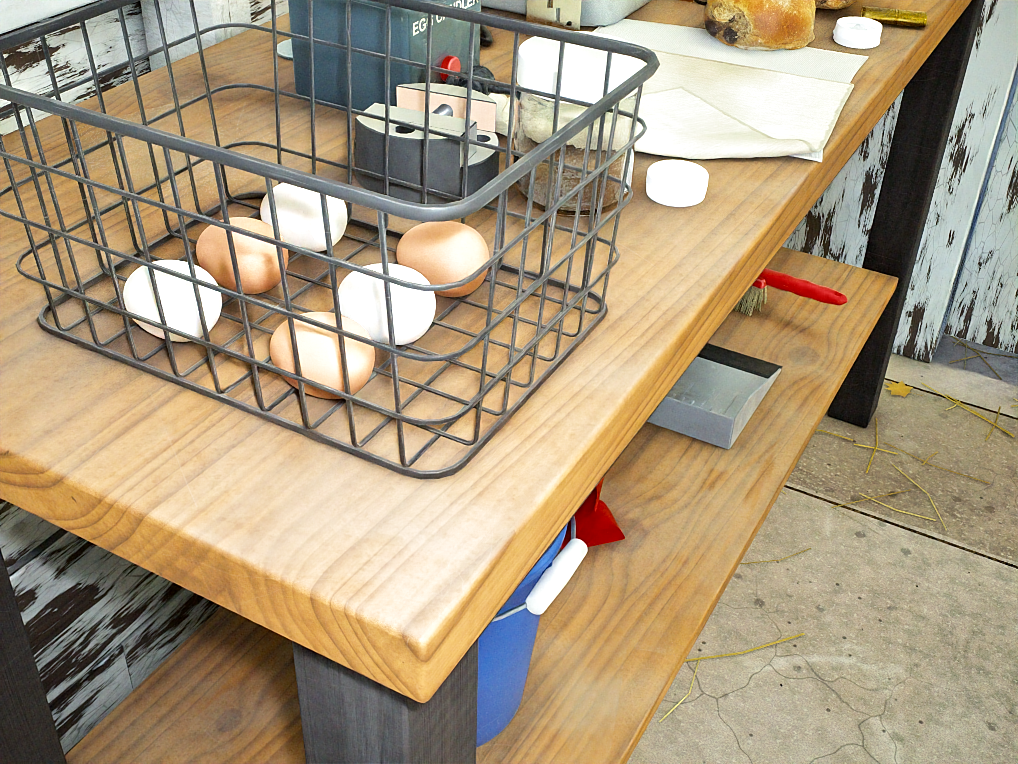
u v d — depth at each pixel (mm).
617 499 1386
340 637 492
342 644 494
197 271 613
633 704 1139
